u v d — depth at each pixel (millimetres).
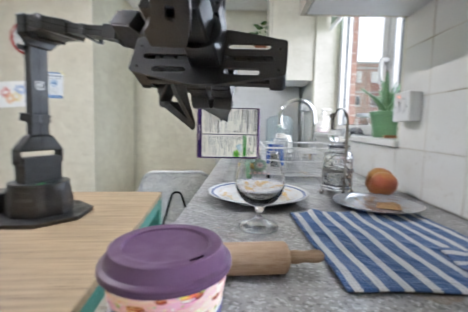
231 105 302
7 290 378
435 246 472
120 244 187
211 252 178
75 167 2421
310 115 2167
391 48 1349
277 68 262
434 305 322
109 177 2684
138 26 521
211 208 677
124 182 3026
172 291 153
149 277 155
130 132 3151
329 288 352
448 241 499
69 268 439
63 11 2315
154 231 215
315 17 2088
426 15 793
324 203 745
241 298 327
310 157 1657
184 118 412
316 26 2084
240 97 2526
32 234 566
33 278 408
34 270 430
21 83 2368
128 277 157
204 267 167
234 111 402
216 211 654
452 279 372
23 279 405
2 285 389
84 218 668
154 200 838
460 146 655
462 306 322
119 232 587
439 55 735
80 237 557
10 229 589
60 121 2390
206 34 230
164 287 154
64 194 674
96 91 2410
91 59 2343
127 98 3047
